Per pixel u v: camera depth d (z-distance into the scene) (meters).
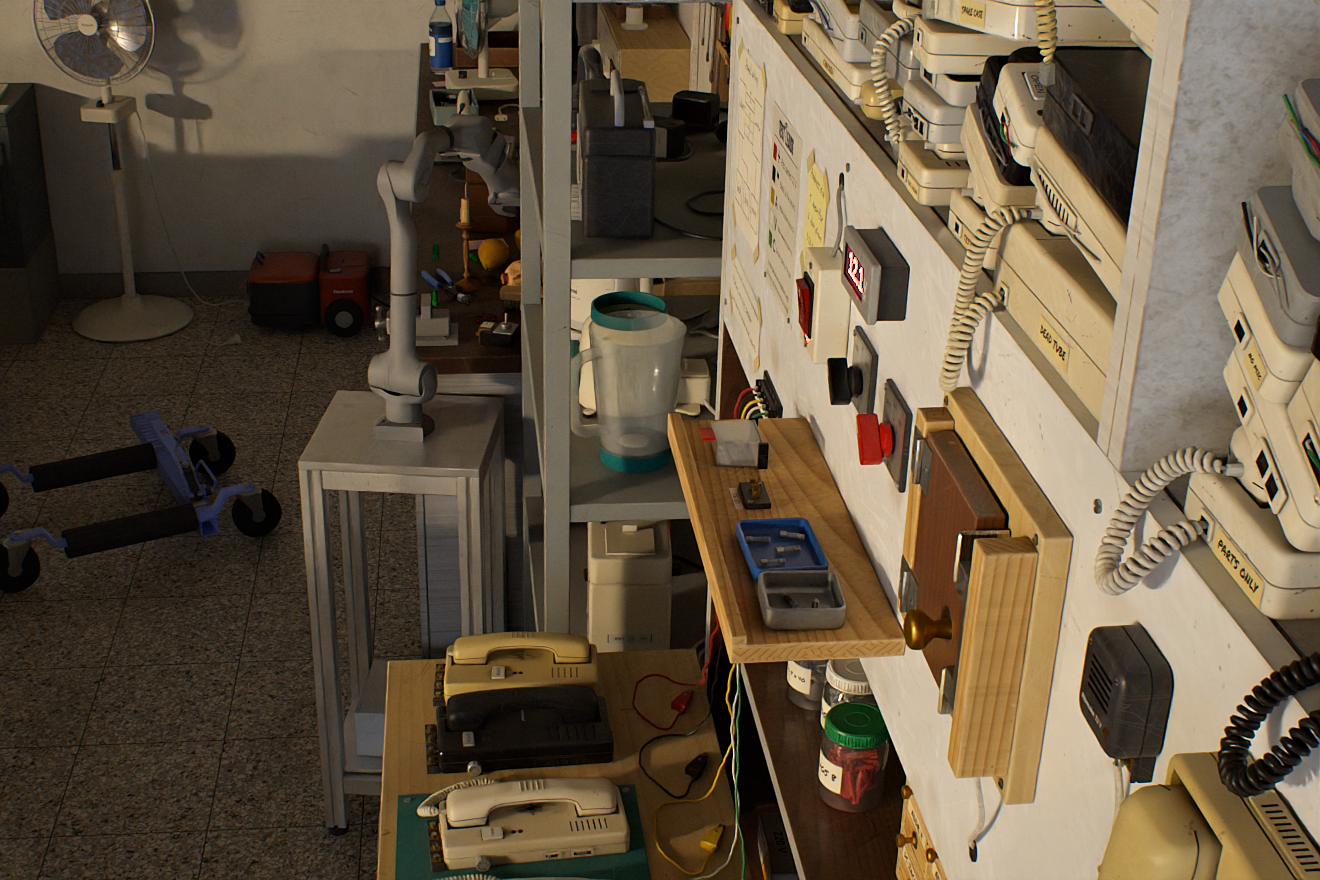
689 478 1.501
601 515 2.378
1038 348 1.002
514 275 3.476
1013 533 0.971
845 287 1.327
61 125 5.586
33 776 3.427
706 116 2.771
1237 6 0.760
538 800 1.937
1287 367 0.709
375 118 5.695
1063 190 0.979
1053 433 0.952
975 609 0.940
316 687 3.138
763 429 1.615
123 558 4.235
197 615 4.002
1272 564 0.723
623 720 2.180
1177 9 0.769
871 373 1.356
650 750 2.123
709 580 1.375
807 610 1.282
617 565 2.525
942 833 1.199
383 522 4.438
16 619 3.964
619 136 2.217
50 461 4.711
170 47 5.517
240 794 3.395
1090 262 0.941
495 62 5.284
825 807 1.809
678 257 2.229
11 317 5.416
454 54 5.438
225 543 4.317
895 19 1.391
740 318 2.009
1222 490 0.774
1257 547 0.736
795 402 1.695
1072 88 0.967
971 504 0.988
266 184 5.750
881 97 1.334
